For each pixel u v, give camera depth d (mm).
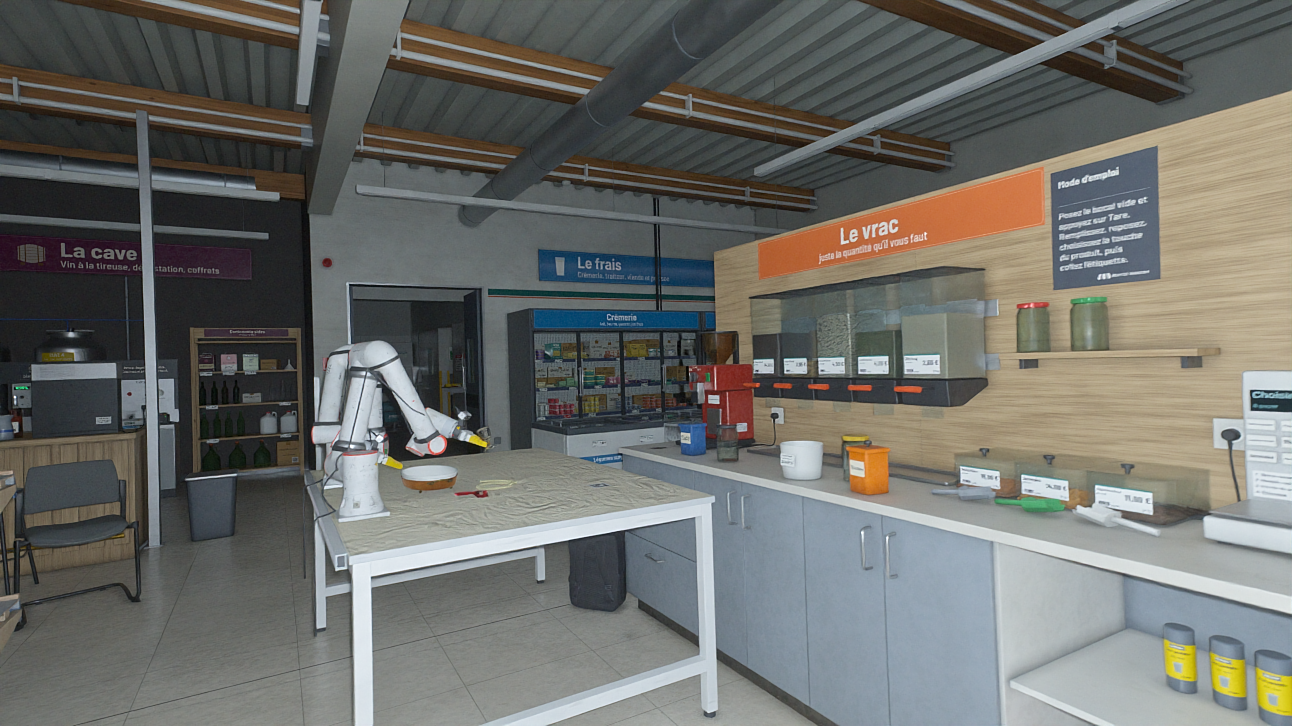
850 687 2167
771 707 2529
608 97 4507
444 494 2672
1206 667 1791
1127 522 1664
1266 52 5200
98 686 2919
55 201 7766
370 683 1864
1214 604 1862
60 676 3036
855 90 5923
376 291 9483
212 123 5742
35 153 5827
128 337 8053
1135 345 2014
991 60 5431
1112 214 2060
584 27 4834
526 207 6743
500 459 3616
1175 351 1813
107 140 6891
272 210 8848
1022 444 2316
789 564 2407
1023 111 6701
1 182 7547
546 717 2131
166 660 3146
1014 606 1764
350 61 3741
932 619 1889
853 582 2142
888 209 2786
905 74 5720
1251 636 1798
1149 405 1987
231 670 3008
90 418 4819
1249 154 1784
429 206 7938
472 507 2409
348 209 7485
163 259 8231
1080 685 1700
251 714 2618
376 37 3479
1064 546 1551
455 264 8082
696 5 3531
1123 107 6020
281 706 2668
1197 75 5562
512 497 2567
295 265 8970
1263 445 1648
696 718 2466
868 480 2139
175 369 7679
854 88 5878
